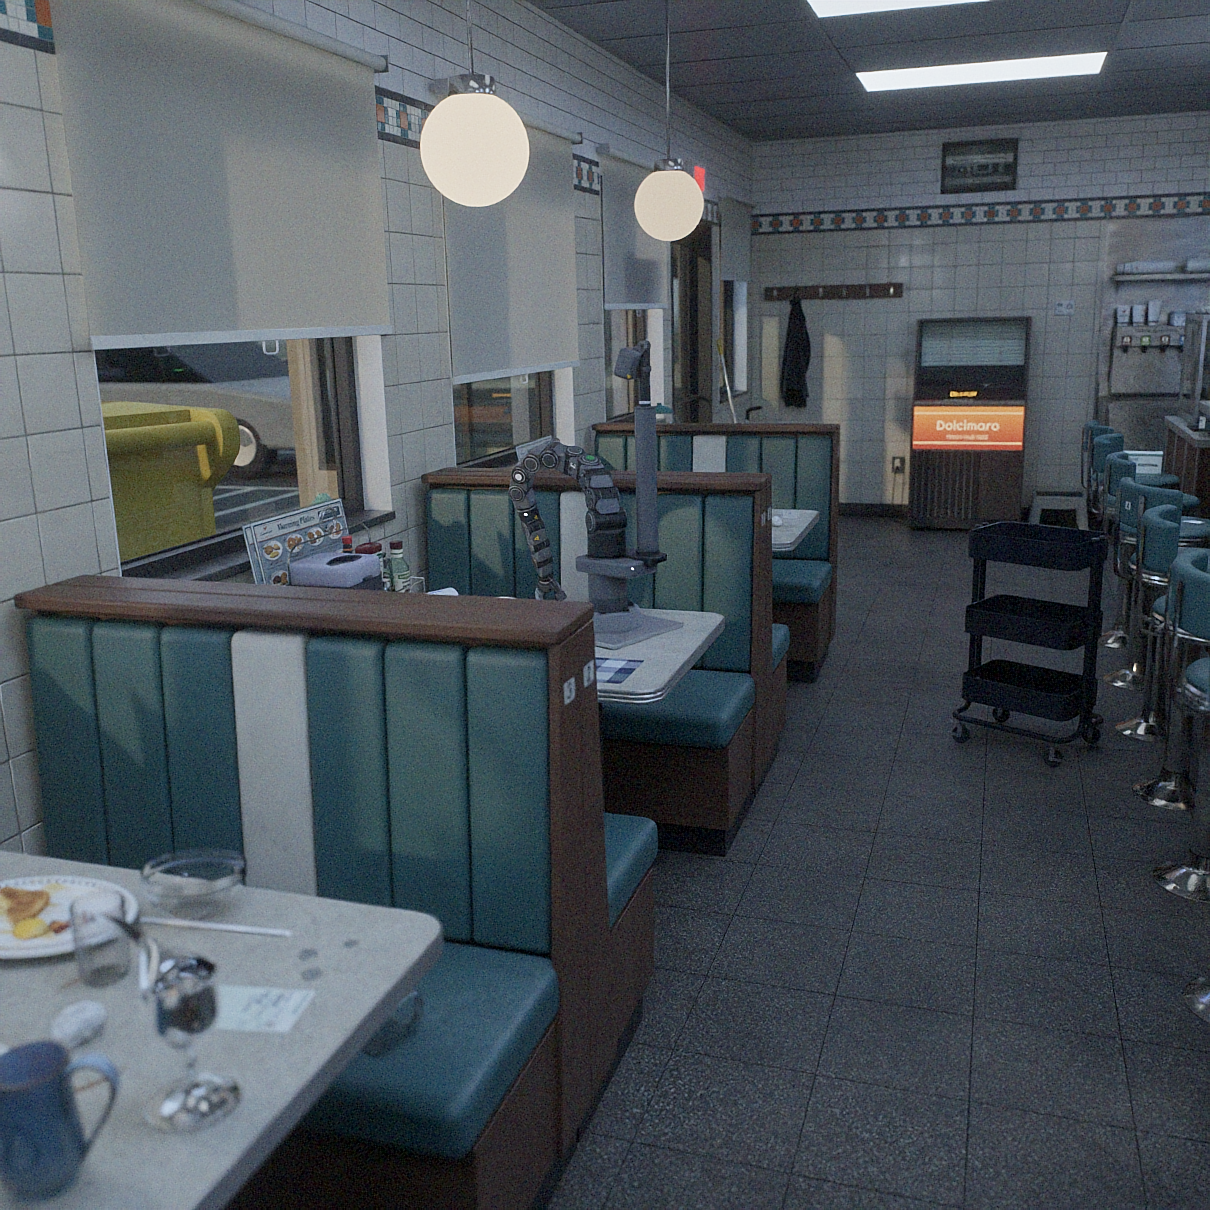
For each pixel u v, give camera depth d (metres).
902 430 8.756
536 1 4.605
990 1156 2.217
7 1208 1.108
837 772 4.062
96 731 2.297
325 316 3.299
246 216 2.936
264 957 1.533
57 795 2.345
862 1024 2.635
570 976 2.083
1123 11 5.001
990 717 4.563
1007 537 4.046
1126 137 7.875
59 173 2.384
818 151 8.496
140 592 2.268
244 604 2.151
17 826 2.366
